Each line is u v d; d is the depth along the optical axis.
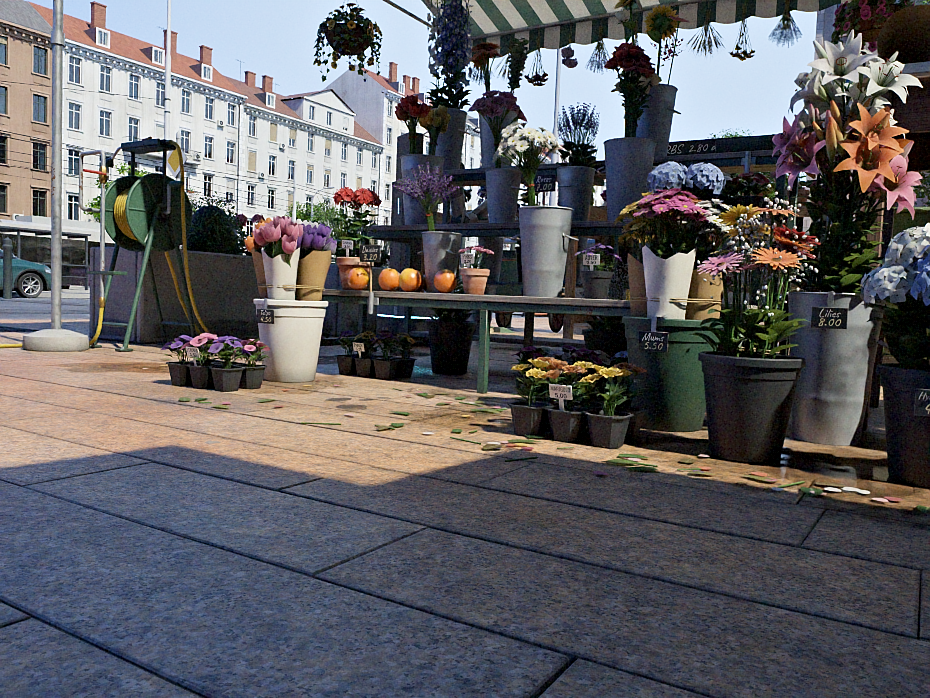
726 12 4.721
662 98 2.667
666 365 1.713
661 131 2.688
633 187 2.431
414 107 2.778
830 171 1.675
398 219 4.430
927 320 1.245
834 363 1.619
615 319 2.488
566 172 2.586
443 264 2.488
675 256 1.678
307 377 2.418
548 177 2.450
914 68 1.749
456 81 3.159
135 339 3.748
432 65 3.198
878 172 1.516
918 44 1.925
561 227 2.269
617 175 2.442
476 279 2.345
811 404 1.657
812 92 1.673
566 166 2.581
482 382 2.301
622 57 2.343
